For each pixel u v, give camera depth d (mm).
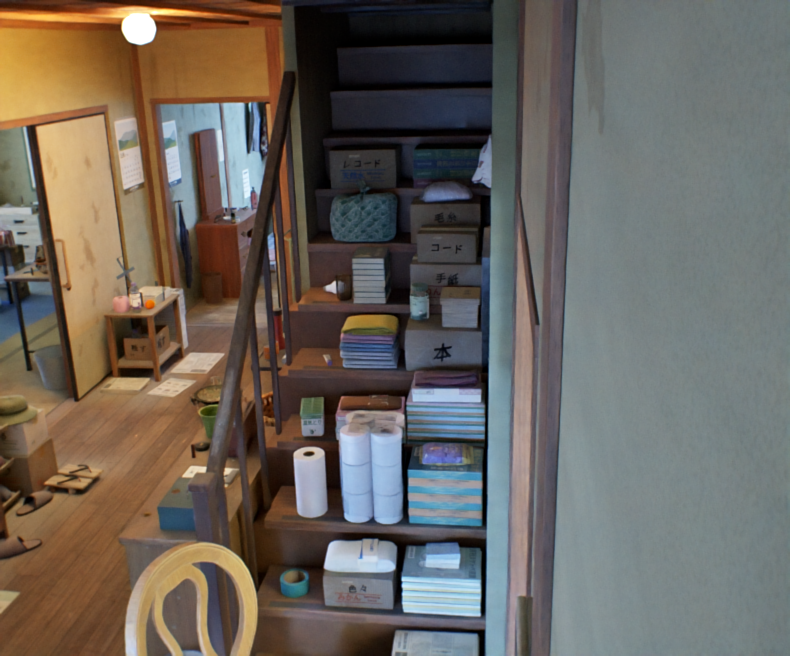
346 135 3997
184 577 2244
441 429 3053
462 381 3018
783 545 162
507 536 2386
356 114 4098
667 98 279
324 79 3928
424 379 3071
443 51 4152
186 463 3222
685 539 244
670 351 269
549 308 685
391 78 4245
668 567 267
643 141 324
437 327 3210
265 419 4299
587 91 530
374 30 4562
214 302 7639
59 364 5721
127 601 3533
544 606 773
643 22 328
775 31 171
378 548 2841
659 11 295
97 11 3826
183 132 7331
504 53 1970
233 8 4144
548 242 710
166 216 6742
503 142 2036
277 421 3259
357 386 3305
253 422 3406
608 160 425
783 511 163
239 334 2745
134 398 5604
